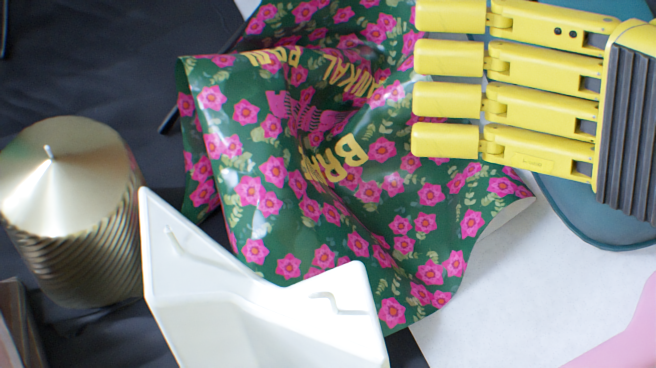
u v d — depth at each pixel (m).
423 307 0.769
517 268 0.787
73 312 0.773
